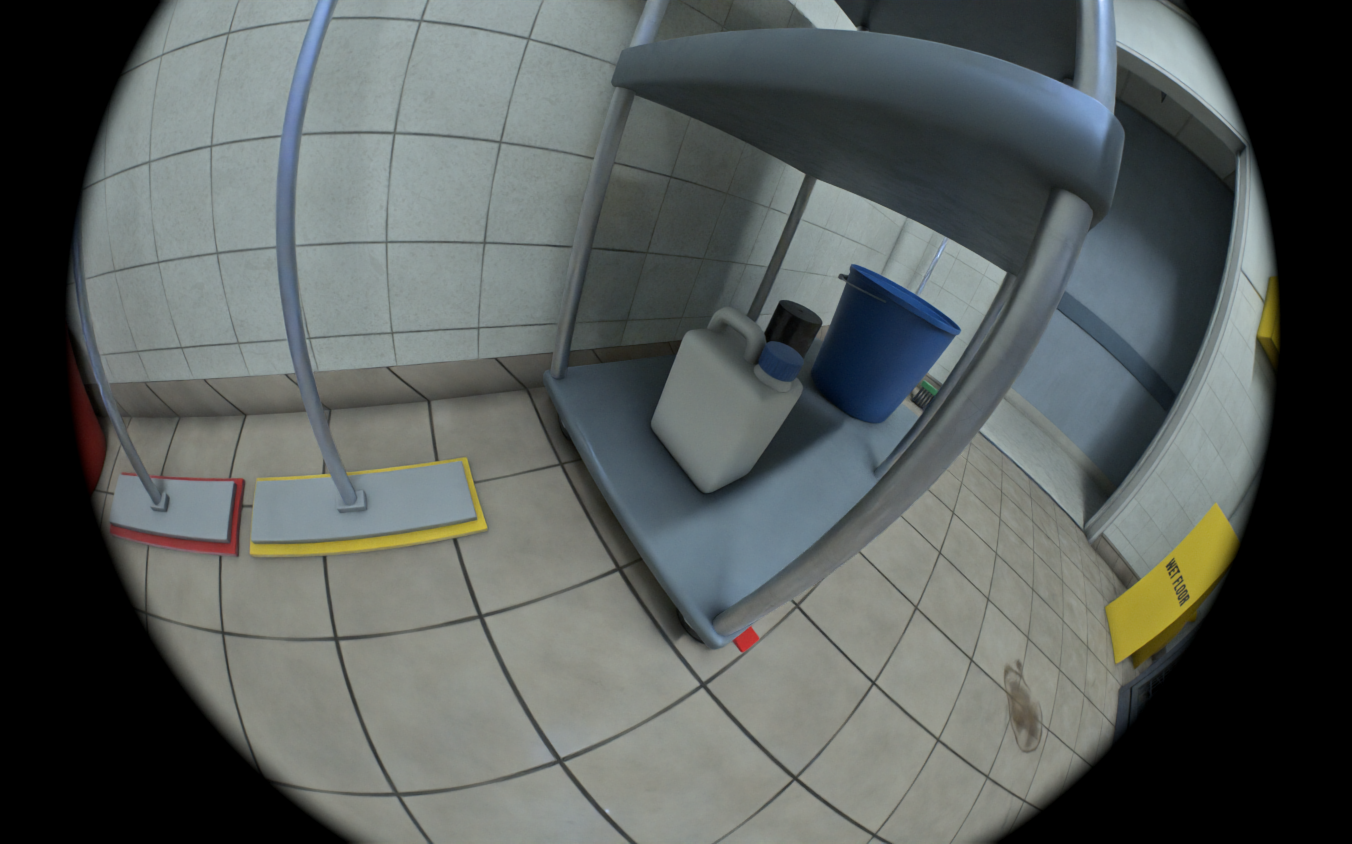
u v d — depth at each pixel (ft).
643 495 1.264
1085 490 3.028
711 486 1.301
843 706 0.799
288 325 0.637
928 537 1.854
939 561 1.649
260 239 0.741
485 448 1.629
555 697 0.722
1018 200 0.402
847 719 0.731
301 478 0.899
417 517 1.084
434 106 1.020
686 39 0.762
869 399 2.149
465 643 0.778
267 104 0.498
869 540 0.516
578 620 1.044
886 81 0.408
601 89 1.392
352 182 0.959
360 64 0.710
